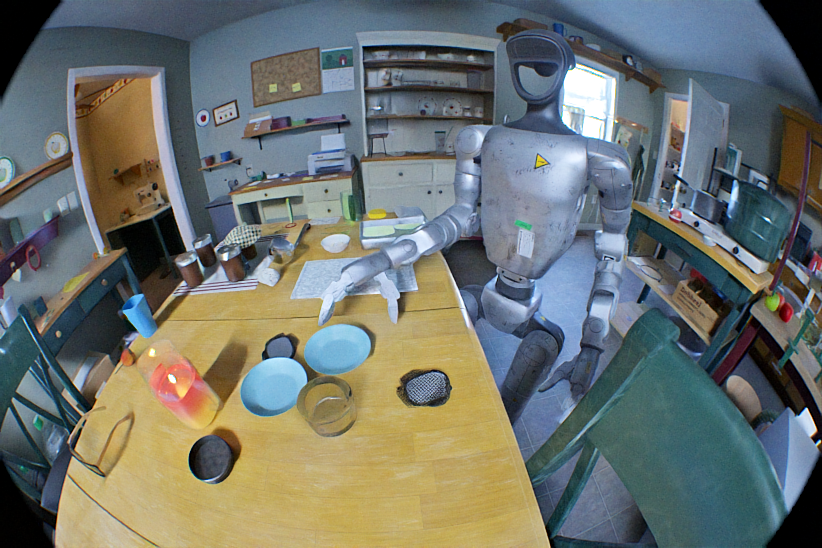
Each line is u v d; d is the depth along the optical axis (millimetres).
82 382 576
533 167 387
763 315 340
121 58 629
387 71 1768
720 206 647
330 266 705
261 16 1379
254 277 671
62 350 547
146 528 119
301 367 397
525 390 568
